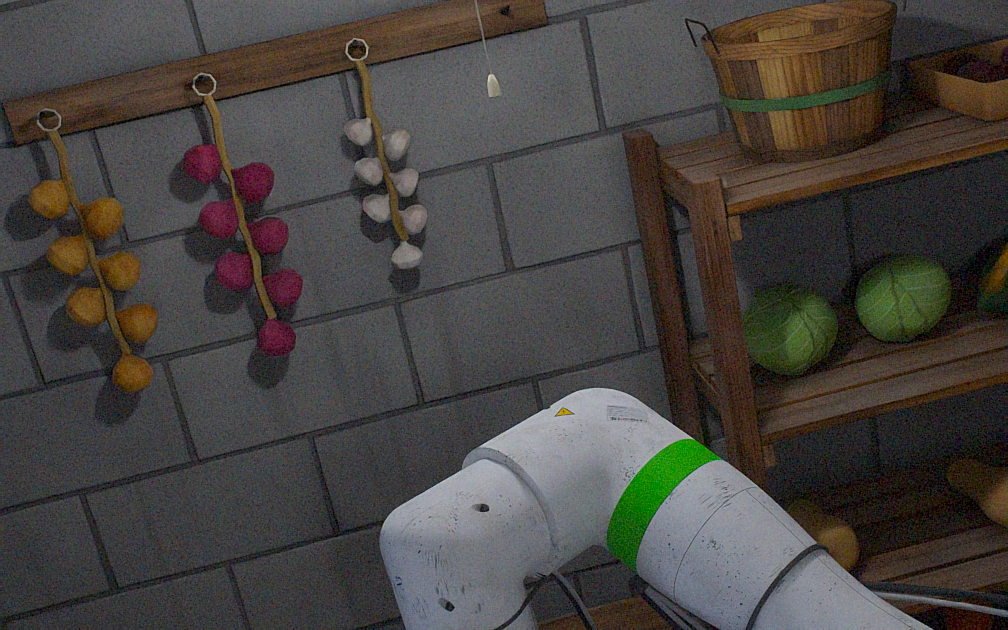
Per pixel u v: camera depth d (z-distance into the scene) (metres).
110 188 2.032
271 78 1.990
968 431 2.404
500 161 2.111
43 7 1.930
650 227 2.106
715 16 2.090
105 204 1.939
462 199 2.120
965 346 1.998
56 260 1.944
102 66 1.969
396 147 1.974
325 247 2.110
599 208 2.160
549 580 2.371
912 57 2.166
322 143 2.056
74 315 1.991
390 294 2.152
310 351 2.161
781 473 2.370
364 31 1.990
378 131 1.989
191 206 2.055
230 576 2.271
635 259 2.199
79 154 2.004
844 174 1.761
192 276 2.091
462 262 2.154
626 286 2.211
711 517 1.017
